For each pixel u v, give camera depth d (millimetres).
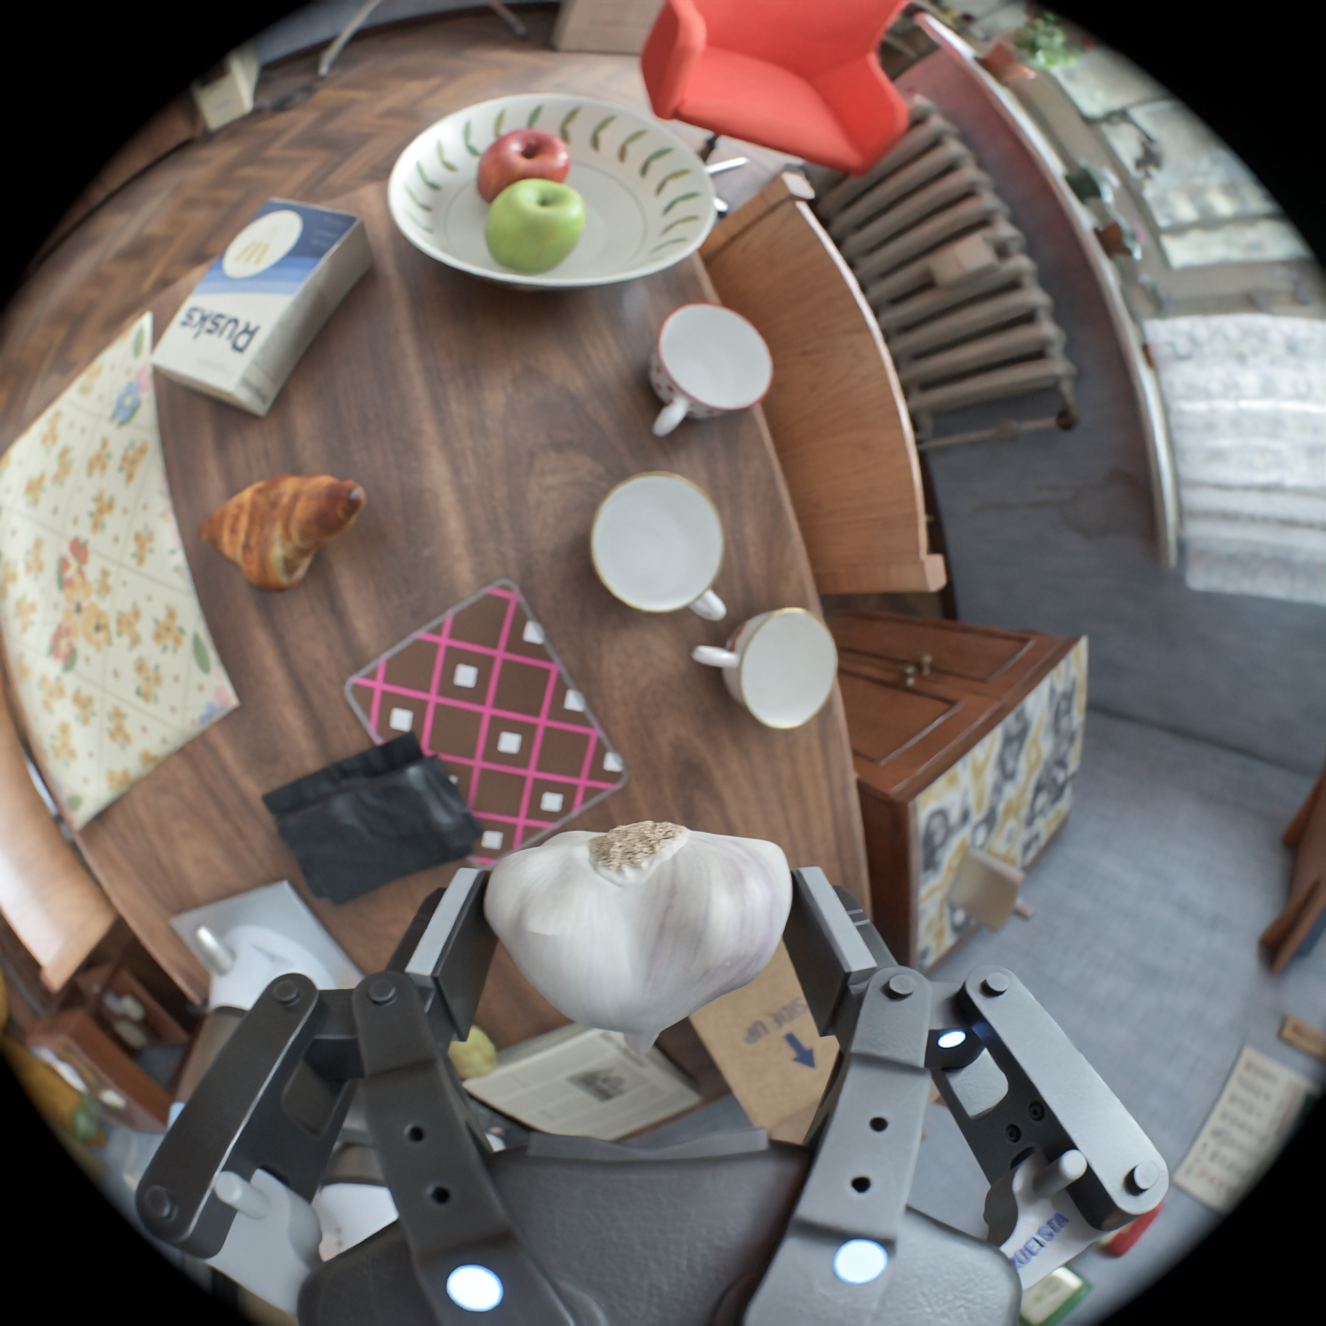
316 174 459
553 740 333
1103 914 538
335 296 192
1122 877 573
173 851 218
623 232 251
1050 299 577
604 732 350
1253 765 500
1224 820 478
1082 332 604
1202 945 336
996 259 583
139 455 155
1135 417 601
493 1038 365
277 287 143
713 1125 511
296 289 151
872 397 304
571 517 310
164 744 207
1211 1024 216
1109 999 397
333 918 288
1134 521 733
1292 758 388
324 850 259
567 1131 409
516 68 510
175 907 218
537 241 194
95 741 169
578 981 73
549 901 81
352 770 279
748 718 395
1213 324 223
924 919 543
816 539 407
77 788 149
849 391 317
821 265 258
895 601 1426
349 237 156
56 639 135
